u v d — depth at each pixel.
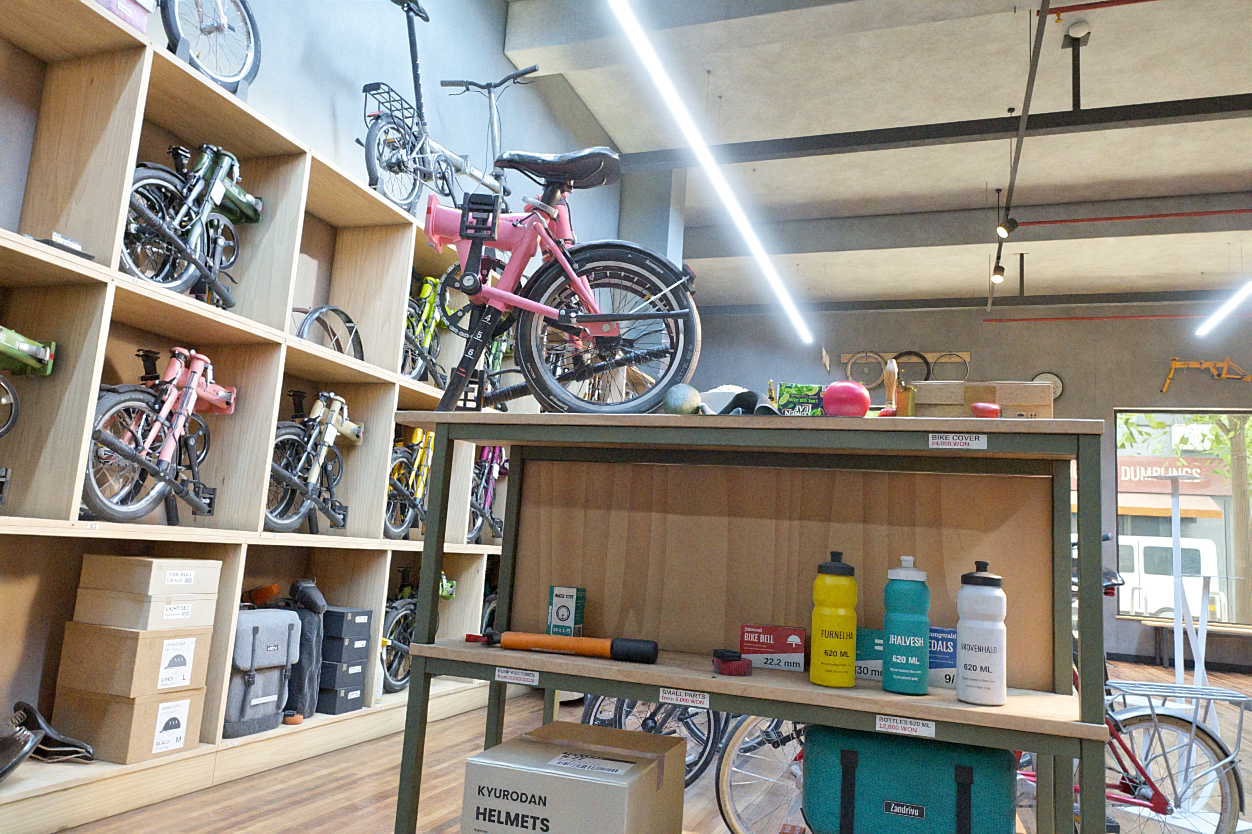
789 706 1.391
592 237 6.535
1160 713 2.347
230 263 2.940
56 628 2.592
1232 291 7.928
